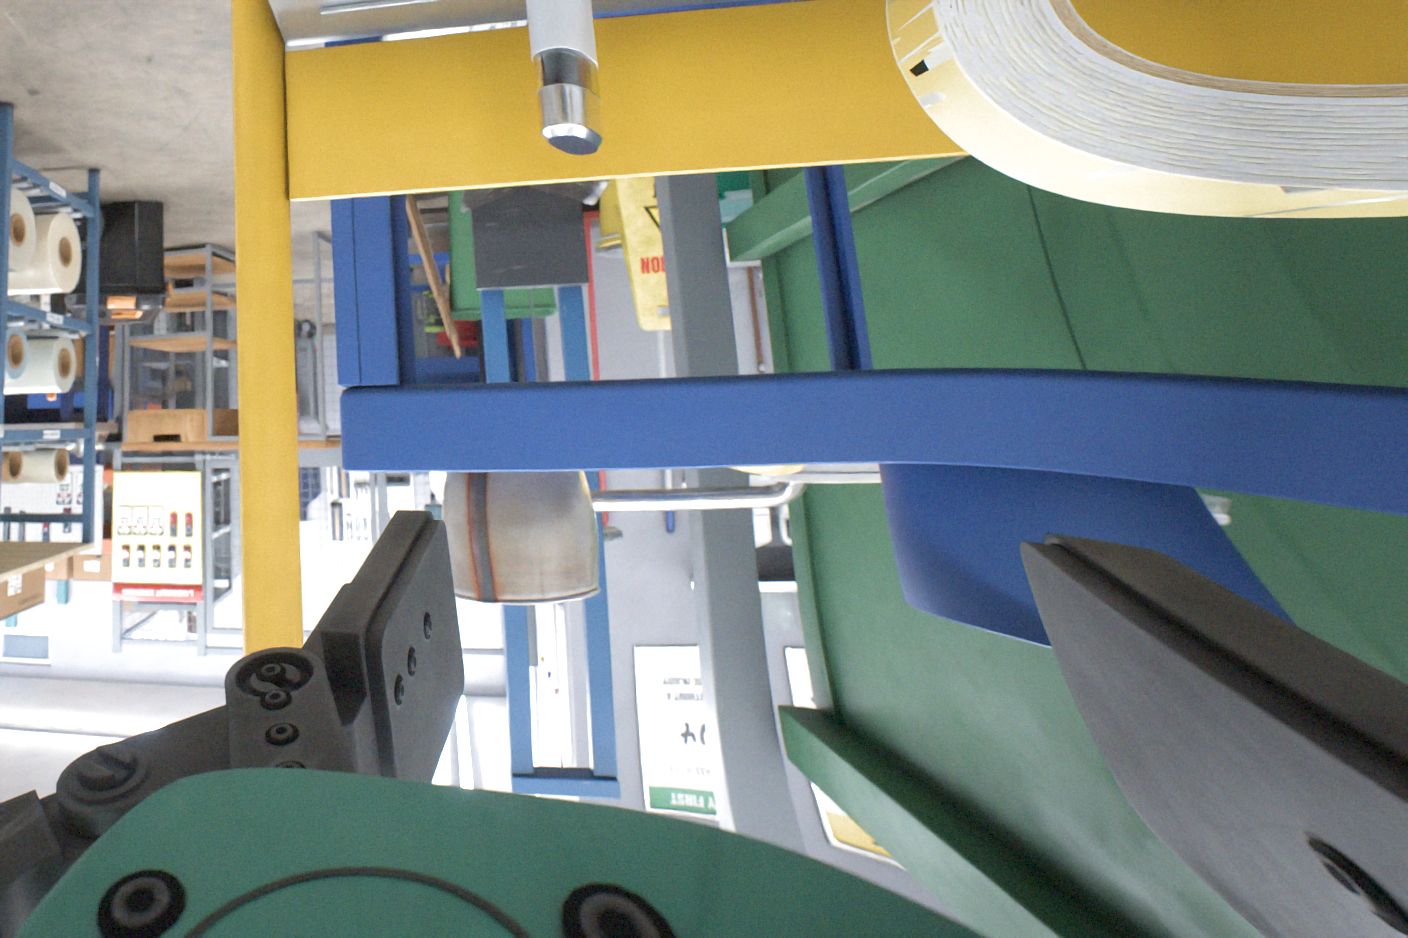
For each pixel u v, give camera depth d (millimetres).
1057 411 371
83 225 3388
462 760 5419
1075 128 216
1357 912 91
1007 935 1159
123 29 1979
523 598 475
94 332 2918
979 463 372
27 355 2538
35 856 89
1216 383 368
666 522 3338
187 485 4969
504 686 6947
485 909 57
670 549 3328
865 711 1428
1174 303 877
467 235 3162
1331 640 848
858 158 336
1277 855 95
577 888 56
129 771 97
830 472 792
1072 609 102
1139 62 218
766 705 1605
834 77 343
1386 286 923
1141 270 885
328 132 385
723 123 350
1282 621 95
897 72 338
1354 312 921
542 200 1651
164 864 66
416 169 374
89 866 68
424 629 123
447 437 422
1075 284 930
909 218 1188
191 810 73
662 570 3320
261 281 371
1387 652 830
